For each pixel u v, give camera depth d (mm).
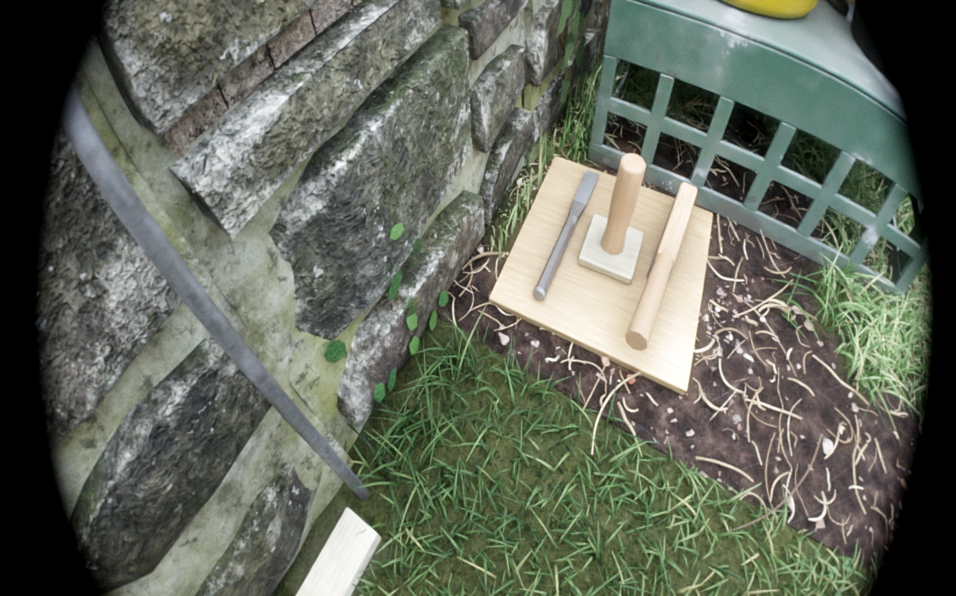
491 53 509
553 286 566
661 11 502
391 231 382
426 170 408
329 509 447
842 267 559
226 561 316
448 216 510
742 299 556
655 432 472
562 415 491
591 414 490
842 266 558
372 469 468
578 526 410
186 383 235
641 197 644
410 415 474
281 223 295
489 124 506
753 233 617
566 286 565
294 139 256
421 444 480
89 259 166
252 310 299
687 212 564
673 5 491
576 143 686
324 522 440
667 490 438
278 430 350
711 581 392
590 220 623
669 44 522
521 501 427
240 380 271
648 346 514
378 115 326
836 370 493
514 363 527
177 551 275
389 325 432
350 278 368
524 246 604
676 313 535
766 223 595
